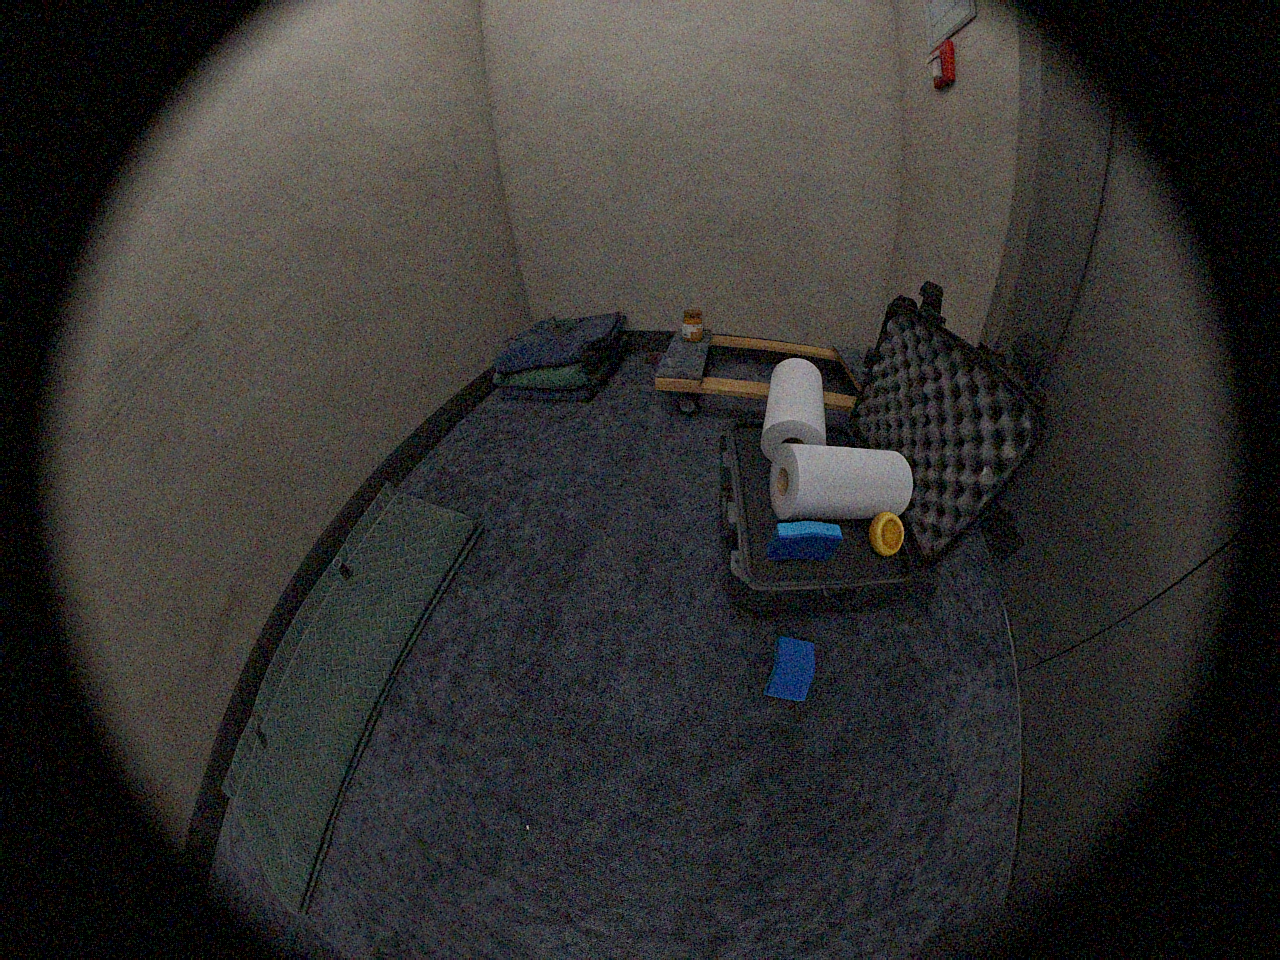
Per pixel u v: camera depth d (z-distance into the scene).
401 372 0.754
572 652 0.452
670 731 0.349
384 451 0.748
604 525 0.643
